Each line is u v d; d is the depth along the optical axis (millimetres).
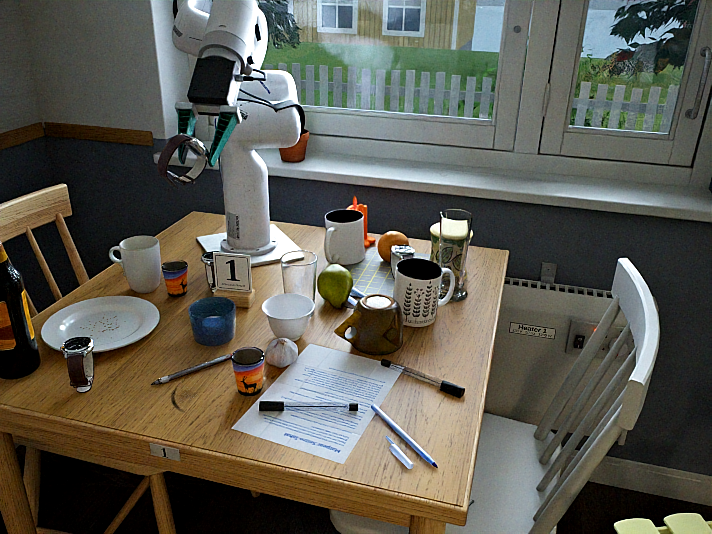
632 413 813
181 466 903
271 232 1475
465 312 1167
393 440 847
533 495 1143
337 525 1089
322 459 811
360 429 865
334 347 1051
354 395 933
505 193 1506
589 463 901
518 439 1279
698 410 1633
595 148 1585
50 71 1743
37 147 1814
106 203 1877
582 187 1535
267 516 1665
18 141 1731
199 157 953
